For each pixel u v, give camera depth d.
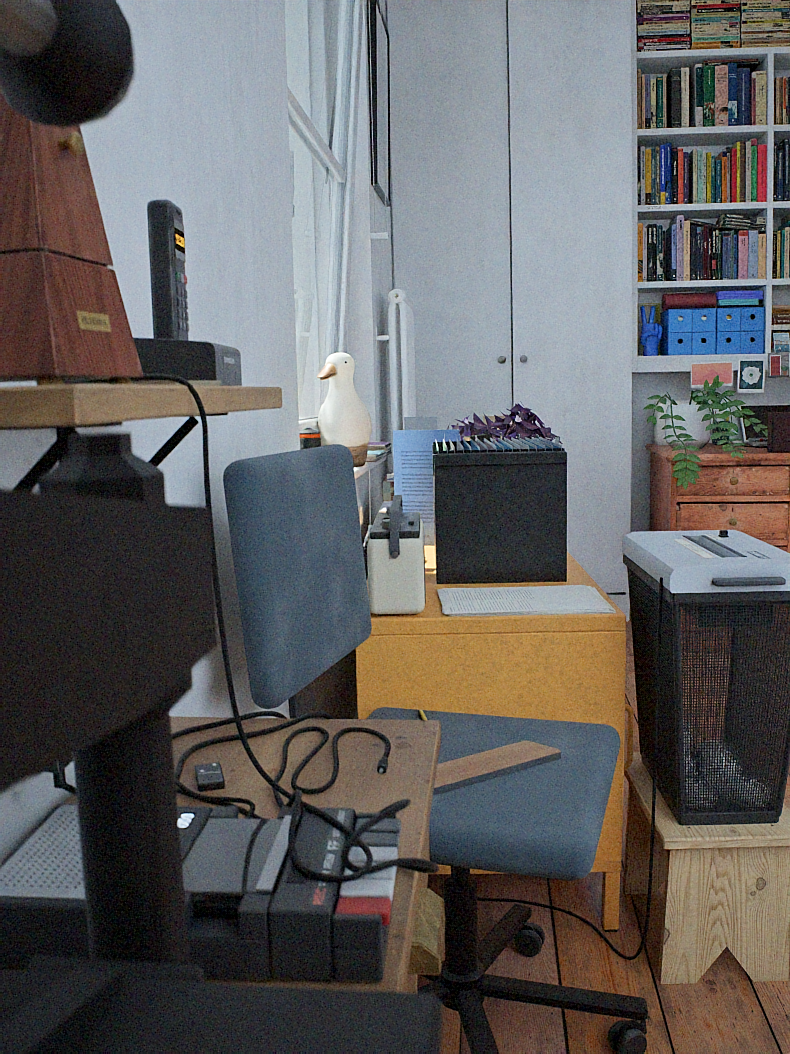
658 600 1.594
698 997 1.539
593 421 3.962
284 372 1.872
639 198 3.904
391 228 3.962
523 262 3.880
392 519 1.643
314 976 0.555
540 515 1.930
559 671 1.669
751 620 1.477
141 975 0.359
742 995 1.538
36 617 0.242
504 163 3.856
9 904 0.563
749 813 1.545
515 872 1.157
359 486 2.929
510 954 1.684
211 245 1.380
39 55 0.301
